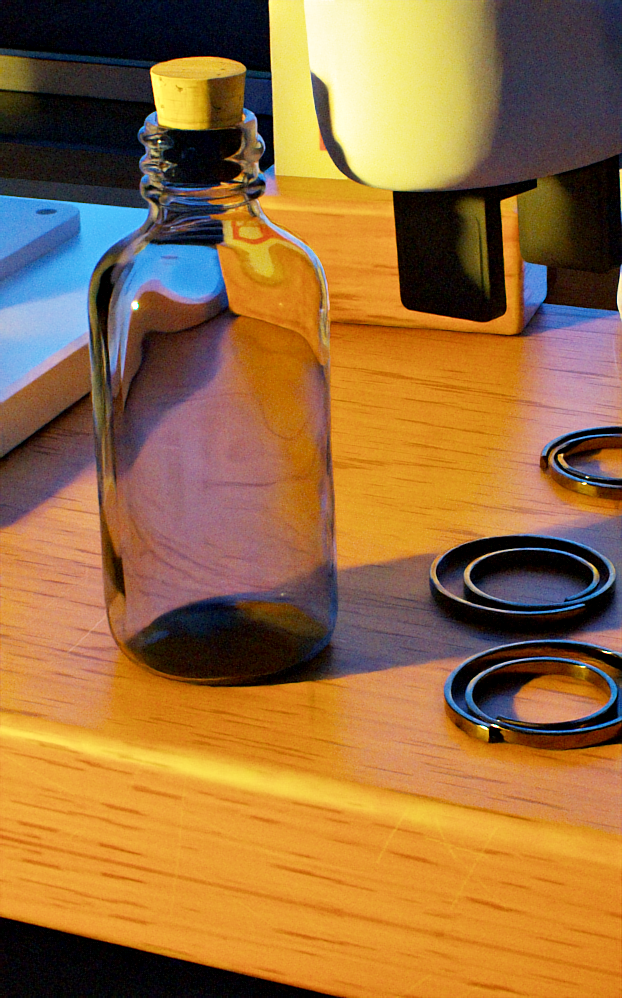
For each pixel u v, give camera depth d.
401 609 0.450
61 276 0.583
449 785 0.392
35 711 0.416
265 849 0.401
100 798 0.410
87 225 0.619
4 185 0.653
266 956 0.409
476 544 0.470
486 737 0.403
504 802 0.387
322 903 0.400
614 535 0.479
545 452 0.509
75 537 0.481
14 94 0.802
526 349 0.575
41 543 0.479
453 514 0.489
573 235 0.444
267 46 0.711
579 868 0.378
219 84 0.394
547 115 0.399
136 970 0.883
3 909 0.429
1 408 0.512
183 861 0.408
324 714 0.414
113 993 0.892
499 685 0.423
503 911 0.387
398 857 0.391
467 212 0.414
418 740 0.405
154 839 0.409
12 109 0.784
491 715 0.413
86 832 0.414
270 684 0.424
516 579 0.461
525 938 0.387
